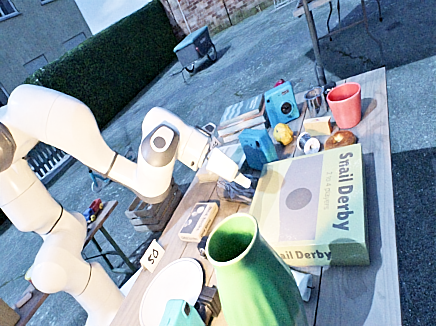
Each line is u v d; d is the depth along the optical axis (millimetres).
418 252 1347
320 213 667
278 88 1135
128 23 8196
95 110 6993
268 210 761
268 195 805
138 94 8106
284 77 3731
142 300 813
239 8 8546
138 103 7187
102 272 951
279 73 3923
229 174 694
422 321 1151
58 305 2479
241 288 371
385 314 514
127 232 2809
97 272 928
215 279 767
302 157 855
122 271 2336
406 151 1826
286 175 830
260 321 378
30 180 791
